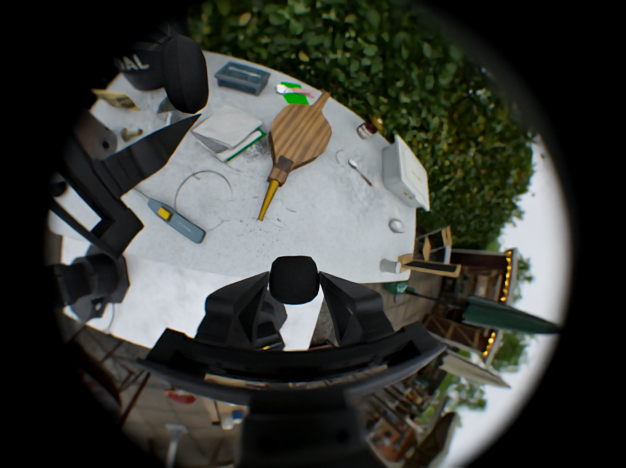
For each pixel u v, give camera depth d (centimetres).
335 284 9.8
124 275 16.5
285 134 26.7
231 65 16.6
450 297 381.6
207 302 5.7
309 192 35.9
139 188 14.9
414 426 154.1
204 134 20.0
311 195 36.2
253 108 26.2
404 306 223.4
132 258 18.8
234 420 39.3
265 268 31.1
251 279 10.1
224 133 22.5
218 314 5.7
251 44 18.2
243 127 24.4
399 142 42.6
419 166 52.3
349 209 42.6
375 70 26.8
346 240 42.4
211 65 16.1
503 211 63.0
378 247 50.5
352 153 43.4
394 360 5.7
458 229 173.1
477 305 84.9
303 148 29.3
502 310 58.2
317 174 36.8
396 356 5.6
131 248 14.7
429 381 311.8
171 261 20.3
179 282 26.8
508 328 44.5
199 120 19.9
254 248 29.8
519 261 523.4
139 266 20.1
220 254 26.1
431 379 309.8
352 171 43.2
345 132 41.9
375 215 49.1
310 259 13.2
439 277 382.8
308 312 46.9
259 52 22.8
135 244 15.3
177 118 16.1
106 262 12.2
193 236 21.3
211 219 24.9
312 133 29.1
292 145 28.1
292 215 33.9
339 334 8.9
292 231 34.1
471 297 96.3
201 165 22.4
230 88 21.2
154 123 13.5
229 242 27.1
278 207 32.2
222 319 5.6
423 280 271.7
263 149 29.2
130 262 18.4
